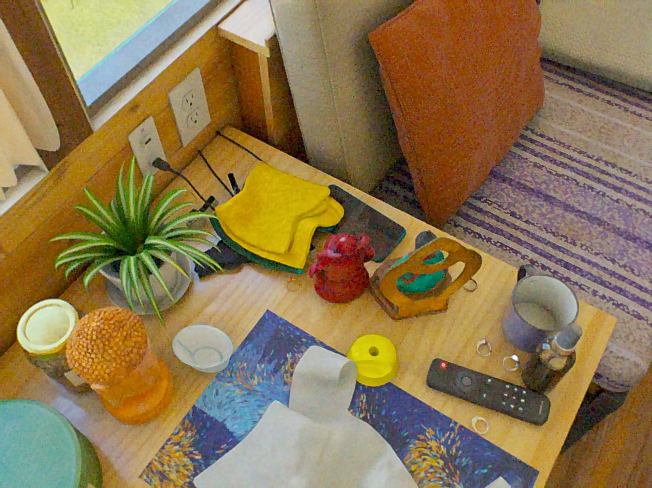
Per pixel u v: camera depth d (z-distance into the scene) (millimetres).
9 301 859
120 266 796
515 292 876
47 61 726
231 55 1033
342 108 976
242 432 829
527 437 823
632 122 1300
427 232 794
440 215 1117
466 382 845
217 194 1039
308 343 895
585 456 1395
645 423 1433
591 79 1366
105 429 834
